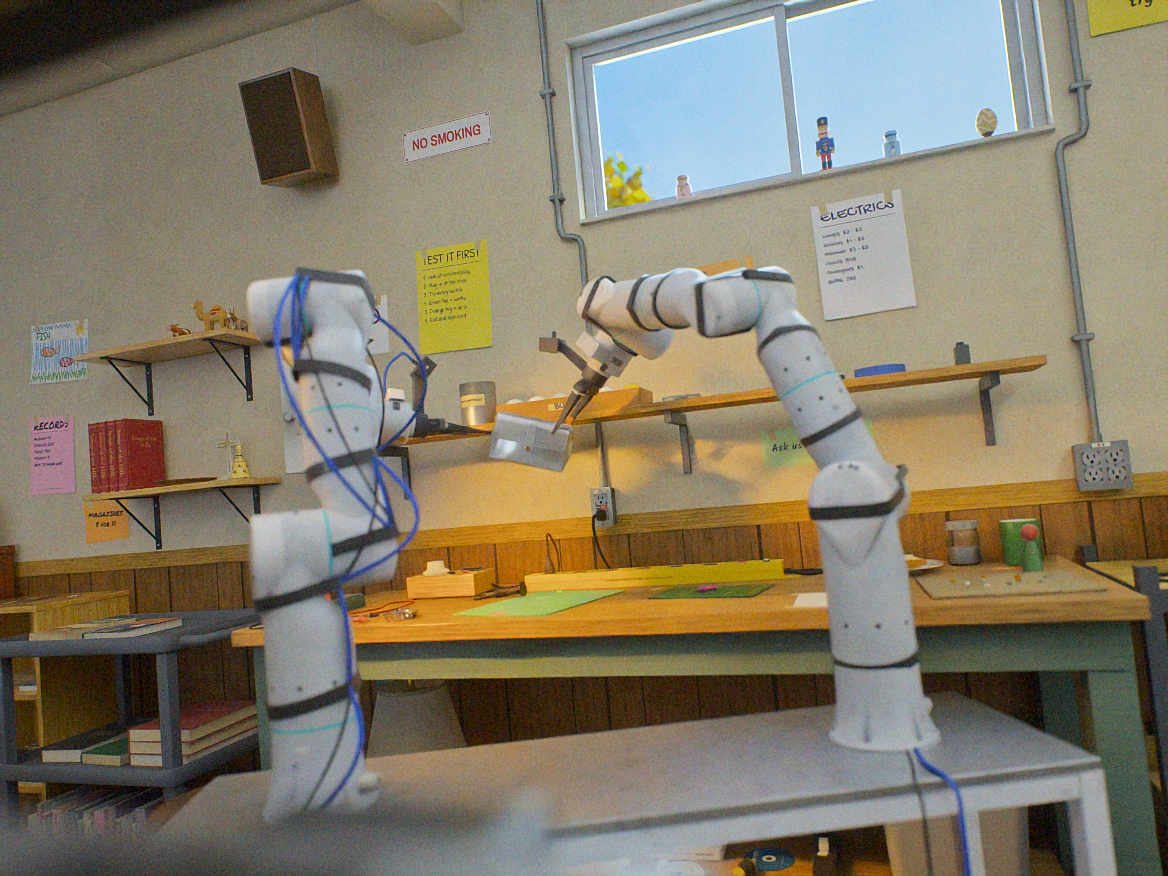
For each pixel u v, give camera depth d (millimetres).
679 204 2211
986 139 1965
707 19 2273
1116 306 1884
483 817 218
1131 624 1855
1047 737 1178
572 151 2330
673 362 2218
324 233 2596
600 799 1097
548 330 2339
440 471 2438
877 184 2061
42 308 2984
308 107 2439
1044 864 1774
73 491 2904
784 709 2096
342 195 2578
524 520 2346
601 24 2313
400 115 2518
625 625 1577
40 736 2479
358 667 1813
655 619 1558
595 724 2258
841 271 2080
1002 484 1945
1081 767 1079
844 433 1305
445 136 2462
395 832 214
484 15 2434
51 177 2989
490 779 1214
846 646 1225
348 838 181
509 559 2355
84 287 2921
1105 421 1885
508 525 2355
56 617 2555
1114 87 1898
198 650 2707
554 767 1241
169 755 2092
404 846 171
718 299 1348
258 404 2660
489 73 2423
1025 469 1935
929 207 2020
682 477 2201
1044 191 1939
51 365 2958
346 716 1132
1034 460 1930
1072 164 1922
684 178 2225
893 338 2038
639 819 1031
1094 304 1899
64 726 2542
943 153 2013
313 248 2608
